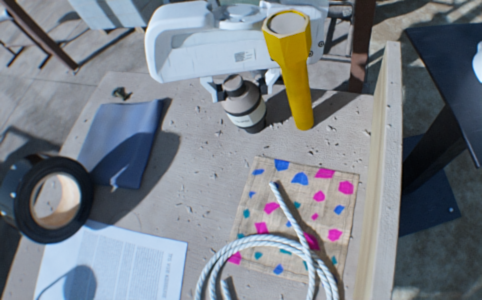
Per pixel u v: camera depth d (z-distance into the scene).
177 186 0.326
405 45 1.717
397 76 0.265
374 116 0.348
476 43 0.500
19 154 1.314
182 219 0.302
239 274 0.268
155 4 1.863
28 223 0.195
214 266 0.272
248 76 1.598
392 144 0.225
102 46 1.905
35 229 0.203
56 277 0.240
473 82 0.442
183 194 0.321
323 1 0.264
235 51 0.248
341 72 1.591
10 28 2.550
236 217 0.304
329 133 0.366
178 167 0.342
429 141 0.756
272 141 0.362
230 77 0.289
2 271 0.852
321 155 0.349
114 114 0.388
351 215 0.304
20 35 2.335
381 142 0.244
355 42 1.099
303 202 0.314
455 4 2.009
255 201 0.315
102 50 1.872
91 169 0.332
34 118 1.498
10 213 0.178
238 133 0.370
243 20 0.224
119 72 0.453
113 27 1.883
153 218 0.301
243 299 0.252
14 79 1.808
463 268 0.980
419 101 1.467
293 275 0.267
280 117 0.382
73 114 1.499
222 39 0.235
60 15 2.415
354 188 0.322
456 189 1.182
